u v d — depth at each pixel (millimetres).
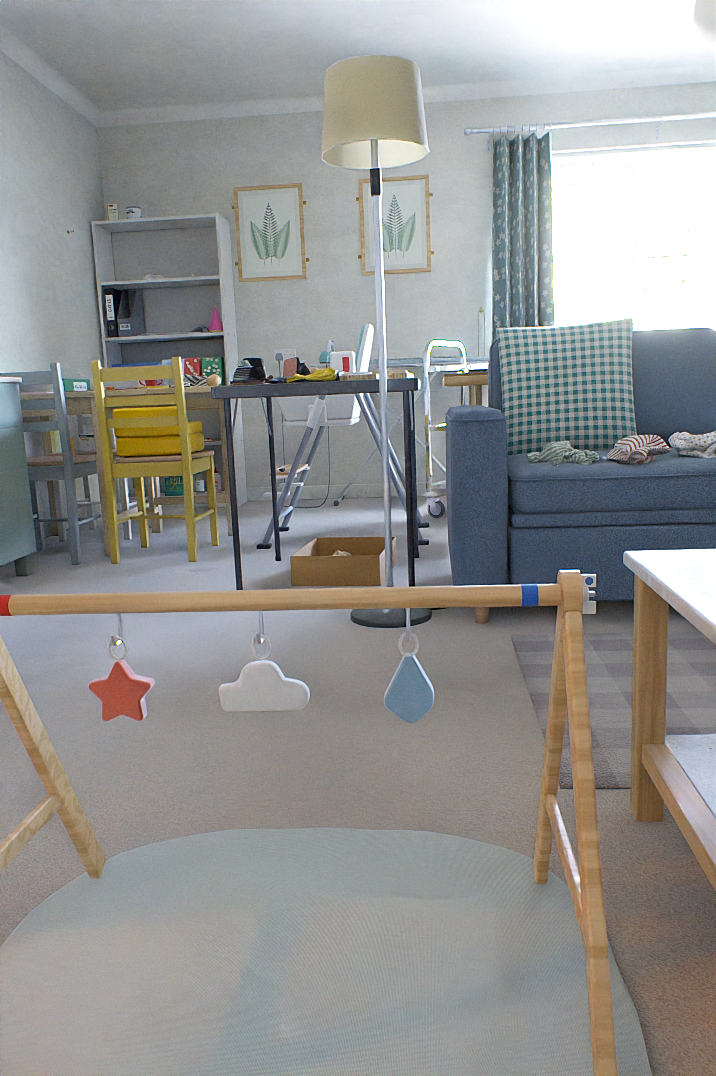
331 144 2245
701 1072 825
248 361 2781
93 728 1776
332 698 1893
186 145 5324
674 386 2869
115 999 940
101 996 946
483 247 5276
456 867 1174
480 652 2181
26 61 4388
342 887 1137
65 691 2015
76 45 4297
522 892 1109
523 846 1247
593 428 2779
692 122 5044
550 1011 895
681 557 1214
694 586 1038
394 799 1408
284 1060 843
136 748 1663
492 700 1840
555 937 1015
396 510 4925
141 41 4282
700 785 1138
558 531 2340
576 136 5114
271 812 1382
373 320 5415
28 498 3405
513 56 4677
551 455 2450
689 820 1048
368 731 1698
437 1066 828
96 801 1446
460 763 1534
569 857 861
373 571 2984
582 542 2339
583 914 741
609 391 2767
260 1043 867
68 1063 851
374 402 5508
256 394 2663
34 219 4463
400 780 1477
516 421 2835
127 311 5459
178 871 1193
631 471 2299
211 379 3647
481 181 5208
